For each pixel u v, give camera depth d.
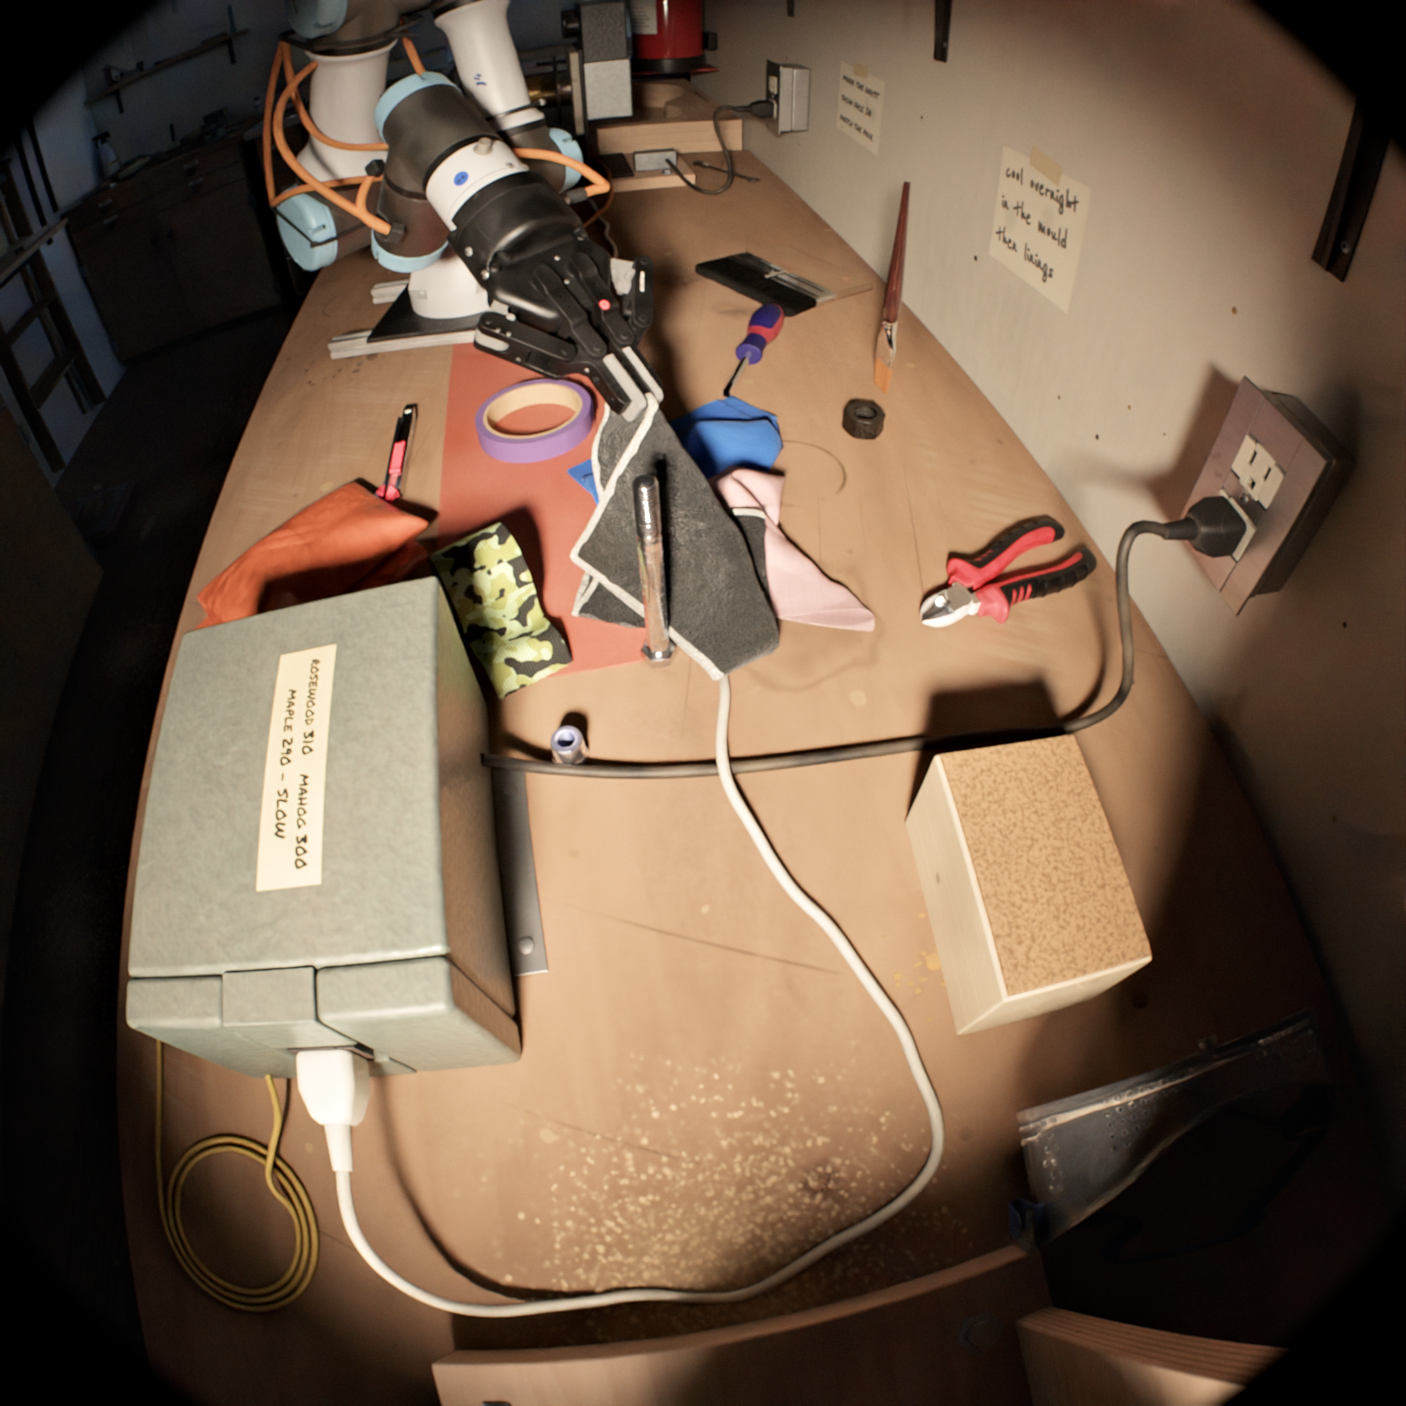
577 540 0.537
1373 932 0.303
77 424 2.283
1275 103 0.237
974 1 0.444
